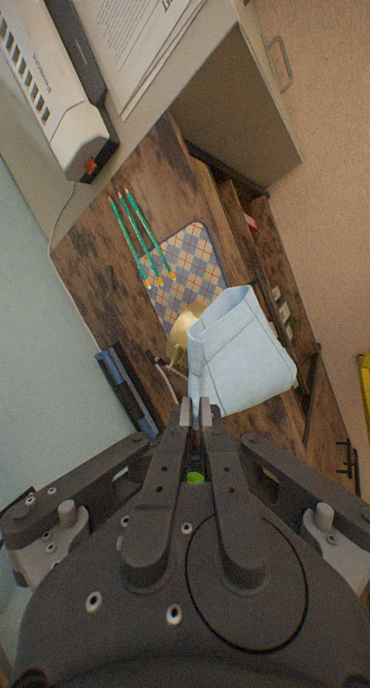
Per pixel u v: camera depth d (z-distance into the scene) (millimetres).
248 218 829
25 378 534
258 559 56
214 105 401
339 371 1072
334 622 52
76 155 395
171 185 386
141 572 55
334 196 842
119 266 511
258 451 103
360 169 783
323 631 50
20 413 512
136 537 61
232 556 57
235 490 78
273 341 248
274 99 467
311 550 66
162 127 358
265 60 494
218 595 56
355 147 768
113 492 105
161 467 88
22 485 486
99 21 354
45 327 592
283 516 95
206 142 487
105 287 559
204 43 310
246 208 894
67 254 580
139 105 380
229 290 272
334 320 999
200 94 366
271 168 767
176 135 352
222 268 396
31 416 526
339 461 812
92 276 567
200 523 73
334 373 1086
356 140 761
